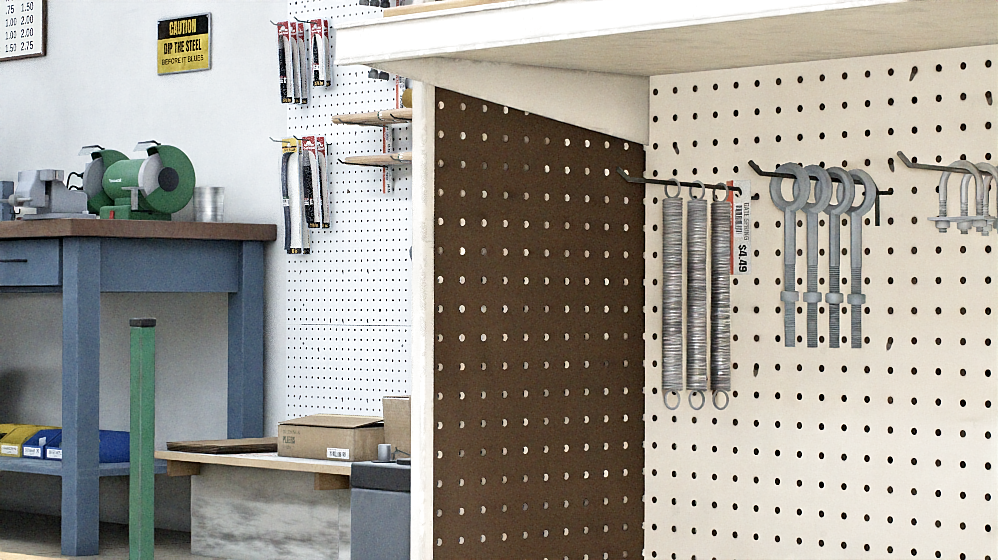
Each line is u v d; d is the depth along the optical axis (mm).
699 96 2276
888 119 2112
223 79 6895
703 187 2182
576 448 2270
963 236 2052
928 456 2077
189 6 7021
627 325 2316
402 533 2866
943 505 2064
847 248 2144
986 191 1995
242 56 6831
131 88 7234
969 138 2049
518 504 2221
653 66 2226
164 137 7106
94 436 6336
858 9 1675
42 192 6338
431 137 2144
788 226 2037
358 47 2057
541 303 2242
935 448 2071
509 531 2214
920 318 2084
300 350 6540
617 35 1842
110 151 7011
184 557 6288
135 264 6451
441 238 2162
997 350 2026
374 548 2903
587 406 2280
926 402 2079
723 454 2249
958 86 2058
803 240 2181
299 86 6496
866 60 2131
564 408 2260
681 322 2164
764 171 2019
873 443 2120
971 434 2044
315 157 6403
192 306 6993
